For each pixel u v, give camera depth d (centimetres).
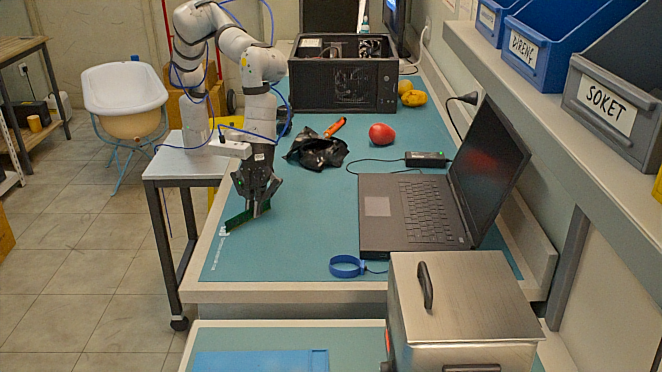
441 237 105.1
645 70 34.4
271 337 83.2
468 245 102.8
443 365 60.5
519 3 47.6
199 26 125.5
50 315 208.7
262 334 83.8
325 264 101.5
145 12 383.3
